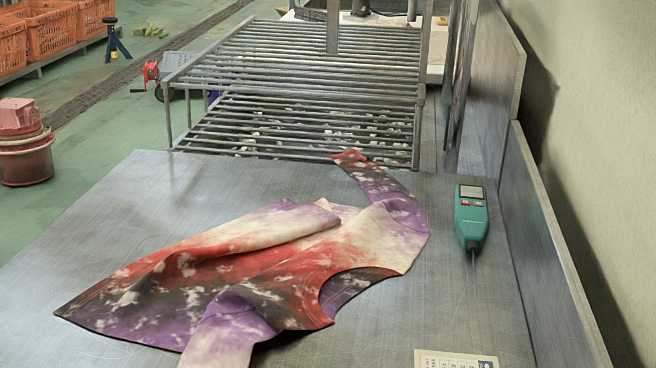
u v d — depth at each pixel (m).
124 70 4.469
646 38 0.560
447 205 0.903
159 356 0.603
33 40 4.169
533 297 0.646
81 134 3.333
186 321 0.647
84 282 0.709
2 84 3.850
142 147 3.193
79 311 0.658
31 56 4.230
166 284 0.703
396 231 0.827
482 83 1.281
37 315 0.654
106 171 2.921
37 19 4.140
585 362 0.458
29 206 2.594
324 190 0.938
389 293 0.705
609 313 0.595
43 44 4.381
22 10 4.628
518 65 0.875
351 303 0.686
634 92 0.579
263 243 0.770
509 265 0.764
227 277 0.721
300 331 0.641
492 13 1.213
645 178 0.535
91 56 4.786
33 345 0.612
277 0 7.263
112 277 0.715
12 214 2.529
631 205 0.562
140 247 0.780
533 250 0.665
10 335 0.625
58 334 0.628
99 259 0.753
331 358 0.606
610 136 0.636
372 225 0.824
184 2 6.991
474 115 1.384
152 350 0.610
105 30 5.137
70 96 3.904
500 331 0.650
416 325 0.655
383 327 0.651
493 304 0.691
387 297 0.698
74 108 3.709
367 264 0.753
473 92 1.450
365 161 1.031
